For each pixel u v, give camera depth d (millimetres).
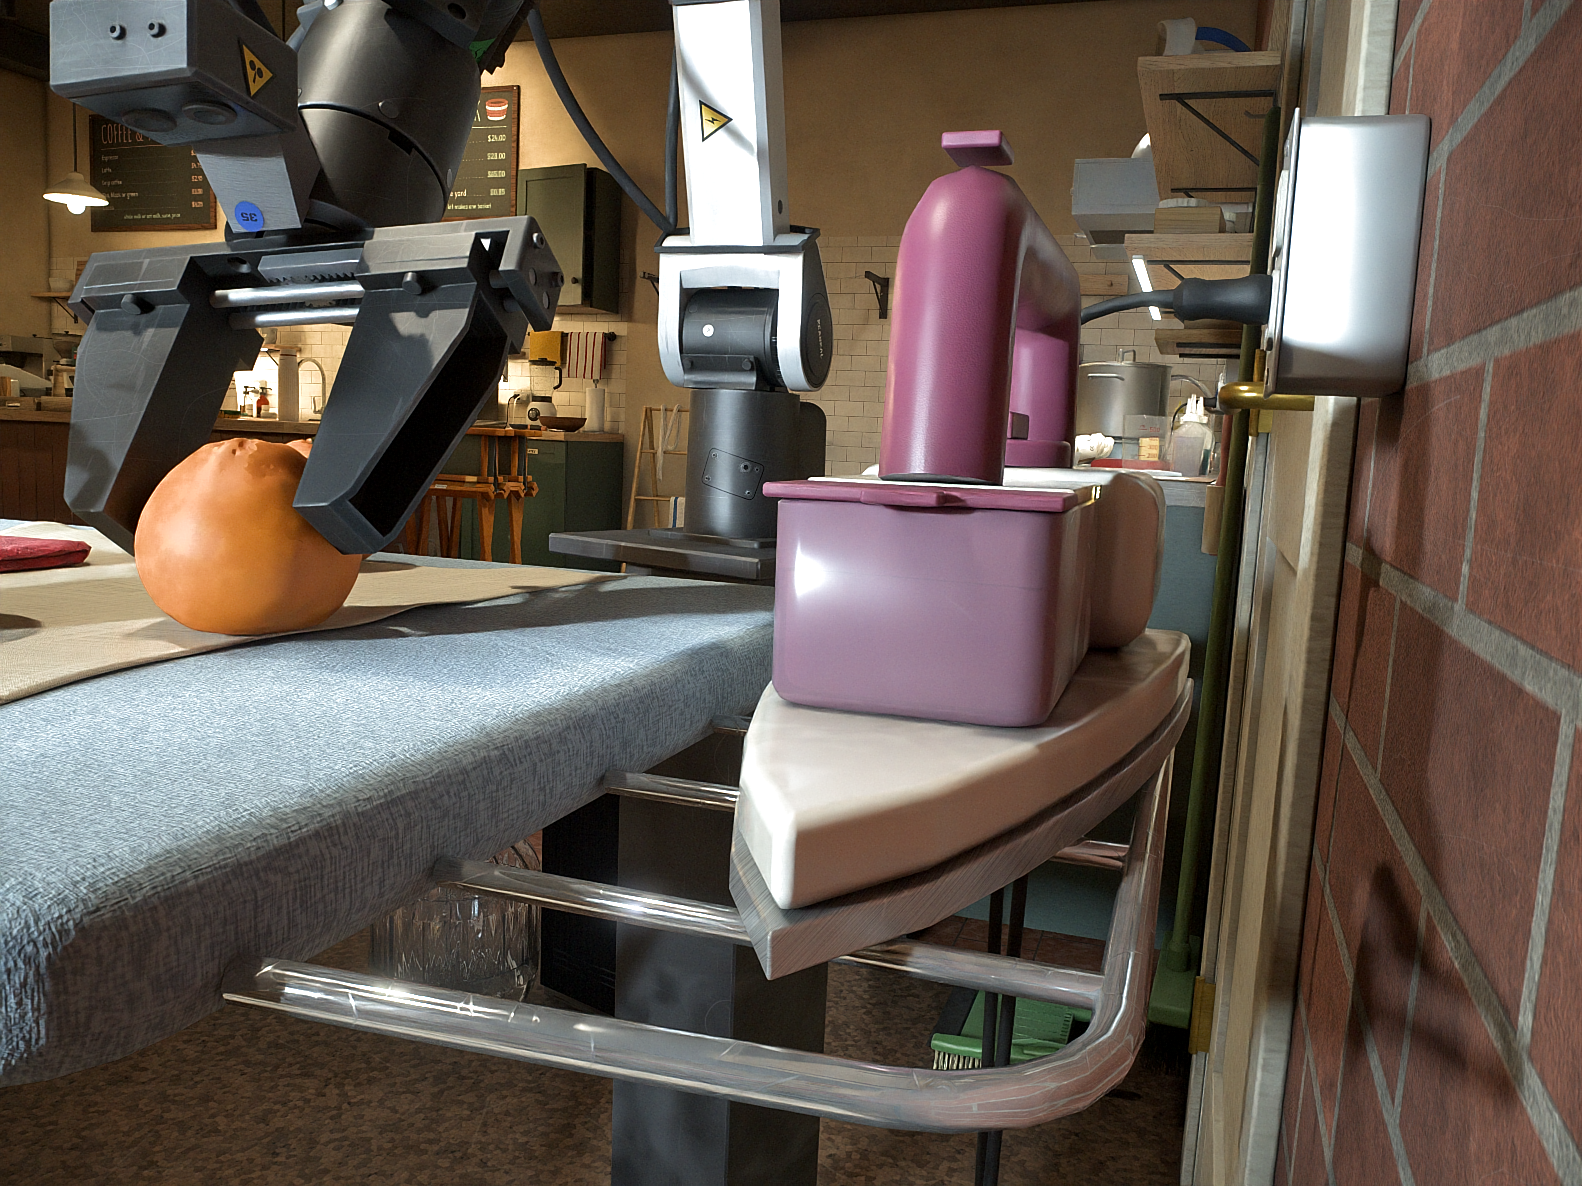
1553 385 250
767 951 176
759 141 656
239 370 372
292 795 196
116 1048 160
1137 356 5519
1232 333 1627
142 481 326
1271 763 1080
